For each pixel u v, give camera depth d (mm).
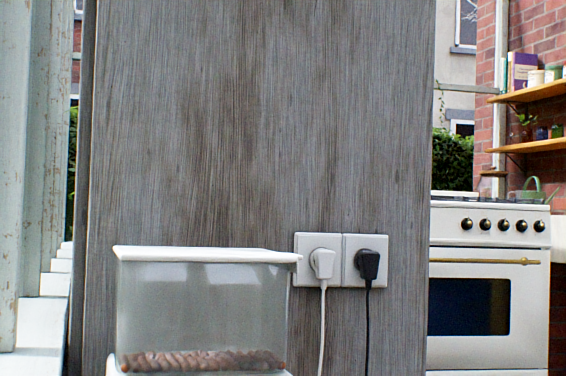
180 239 1125
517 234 3107
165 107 1124
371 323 1197
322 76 1187
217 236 1139
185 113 1131
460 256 3045
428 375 3001
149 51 1120
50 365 908
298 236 1159
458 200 3073
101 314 1093
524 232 3115
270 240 1160
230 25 1152
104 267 1096
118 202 1103
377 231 1204
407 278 1214
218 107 1144
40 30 1600
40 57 1598
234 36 1153
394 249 1210
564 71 3937
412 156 1222
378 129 1208
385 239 1195
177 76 1130
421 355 1217
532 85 4220
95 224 1094
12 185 983
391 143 1213
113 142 1104
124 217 1105
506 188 4718
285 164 1169
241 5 1157
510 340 3084
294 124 1174
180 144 1128
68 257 2882
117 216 1103
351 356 1187
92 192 1094
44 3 1603
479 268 3062
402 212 1215
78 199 1112
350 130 1197
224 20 1150
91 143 1097
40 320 1265
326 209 1184
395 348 1206
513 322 3089
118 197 1104
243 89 1155
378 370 1198
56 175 2808
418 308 1218
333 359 1180
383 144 1210
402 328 1210
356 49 1202
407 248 1216
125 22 1112
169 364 845
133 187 1109
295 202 1171
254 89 1159
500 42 4763
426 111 1230
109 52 1105
